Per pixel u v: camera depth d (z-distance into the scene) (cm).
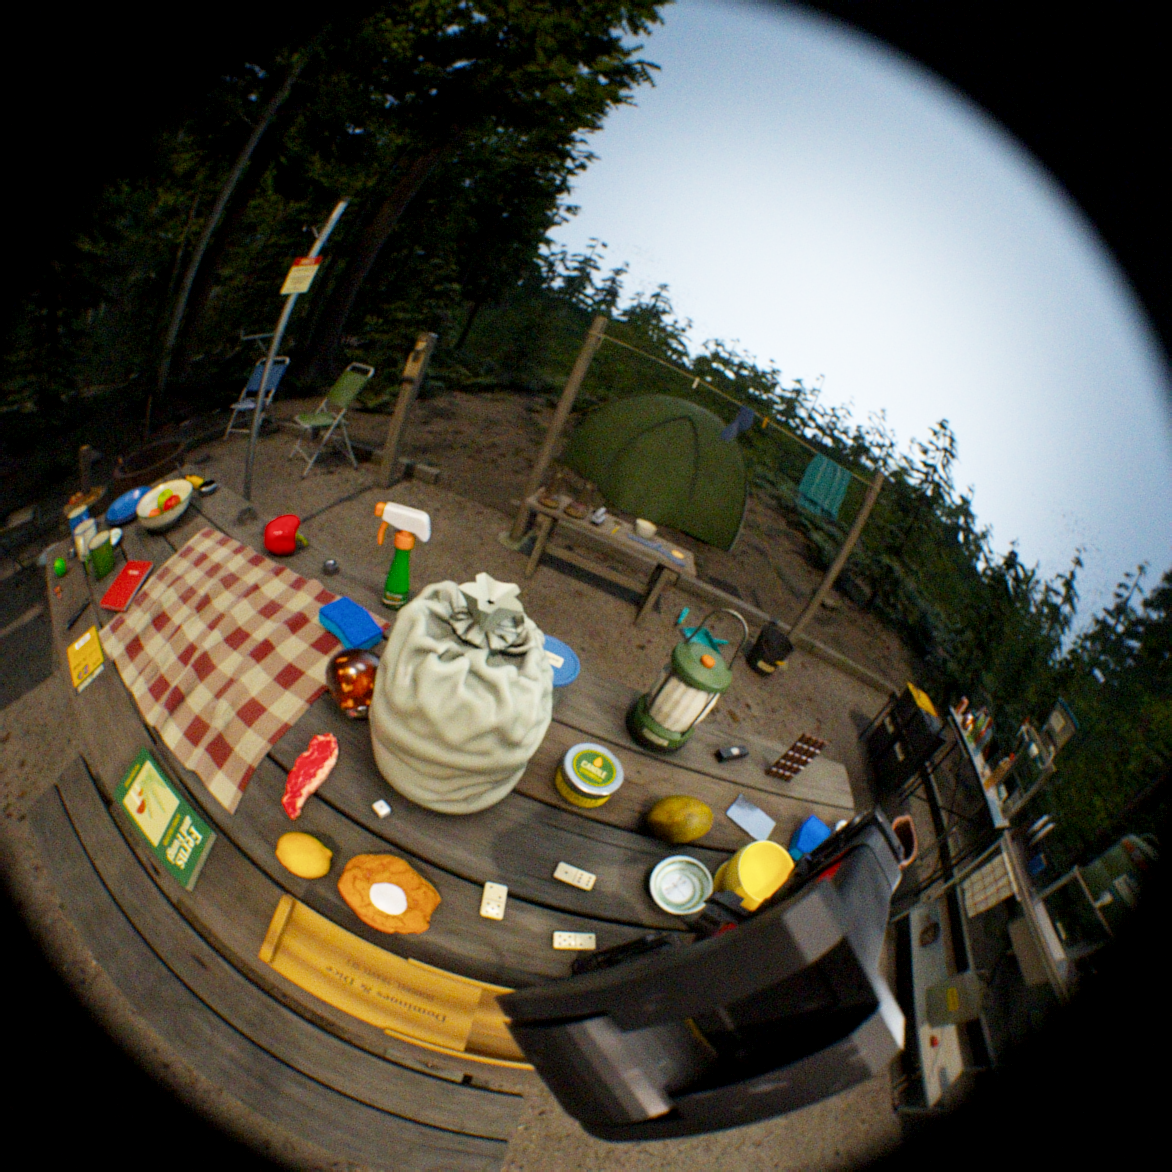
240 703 37.9
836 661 310.6
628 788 55.4
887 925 81.5
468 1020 16.0
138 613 32.2
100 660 18.9
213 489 69.2
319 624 57.6
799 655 302.2
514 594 38.8
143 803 13.5
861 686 305.1
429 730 32.9
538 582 246.6
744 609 308.6
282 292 83.2
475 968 25.2
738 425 216.4
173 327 135.7
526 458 455.5
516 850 41.4
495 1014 19.5
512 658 40.9
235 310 226.6
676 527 423.5
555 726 61.1
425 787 37.6
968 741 112.2
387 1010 13.4
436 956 24.9
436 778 37.3
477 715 32.9
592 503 396.3
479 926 30.6
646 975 6.1
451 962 24.9
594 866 42.6
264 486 218.5
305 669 49.4
